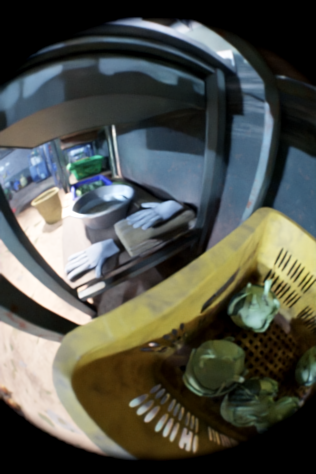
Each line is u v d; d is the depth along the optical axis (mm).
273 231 195
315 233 153
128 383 79
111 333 71
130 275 394
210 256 119
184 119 346
